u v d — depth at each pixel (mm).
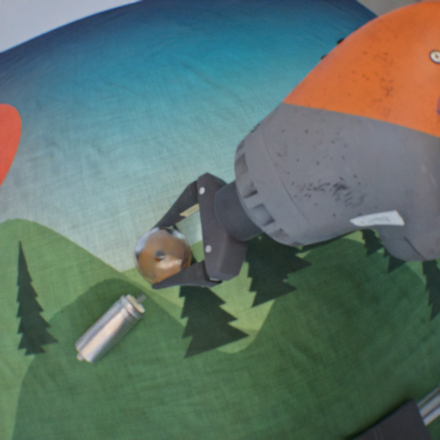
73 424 251
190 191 296
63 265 338
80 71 498
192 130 429
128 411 267
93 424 254
